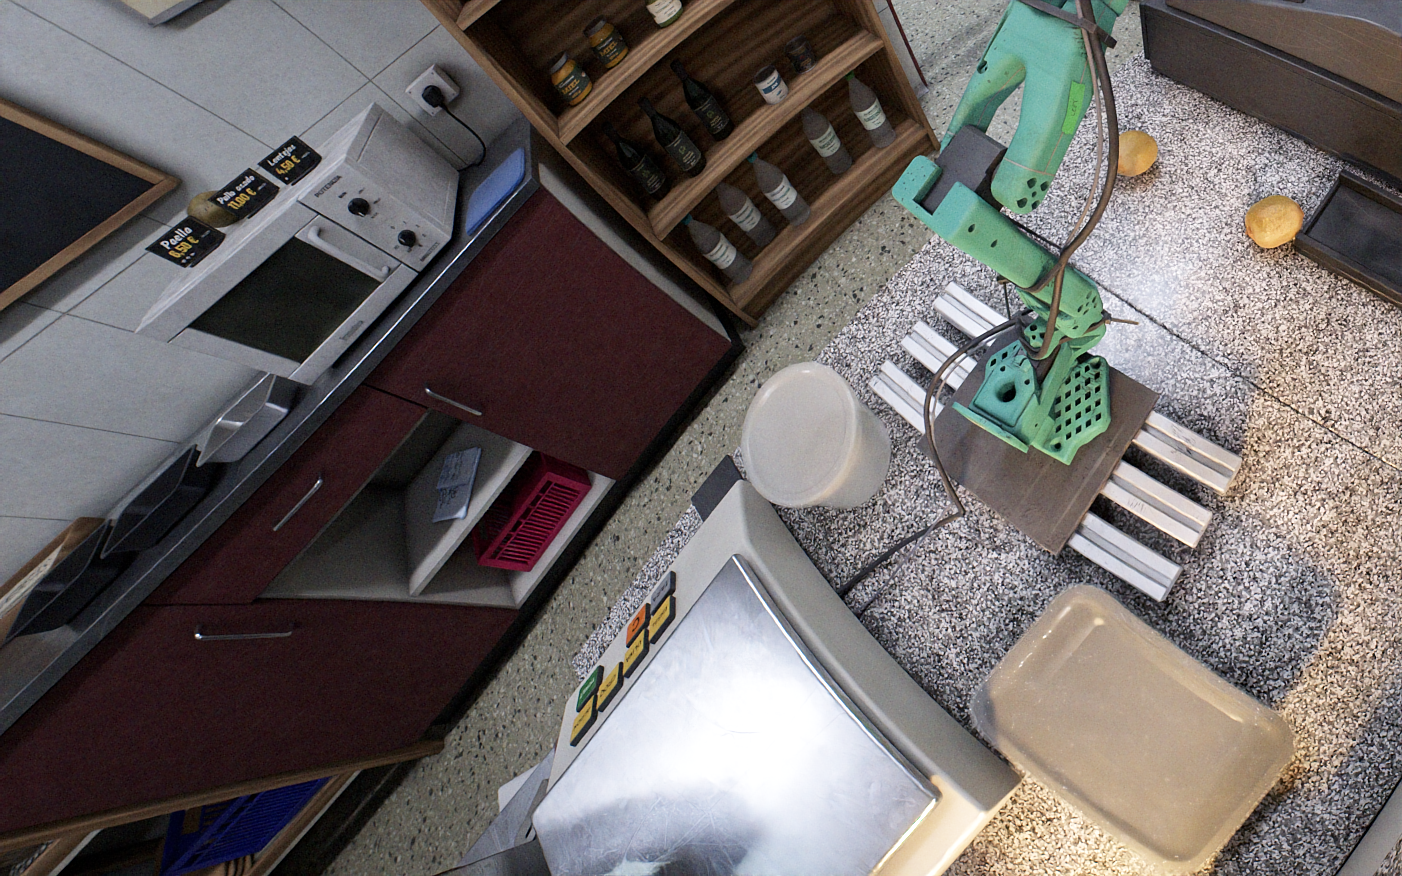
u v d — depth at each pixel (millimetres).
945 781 206
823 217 1516
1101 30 234
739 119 1252
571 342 774
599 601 794
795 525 362
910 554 344
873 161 1655
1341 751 290
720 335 1214
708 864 124
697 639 213
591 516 892
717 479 343
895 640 320
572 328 772
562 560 795
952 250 539
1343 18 496
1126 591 363
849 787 181
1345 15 495
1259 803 266
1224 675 327
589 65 857
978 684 309
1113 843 241
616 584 840
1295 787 273
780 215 1515
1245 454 432
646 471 1065
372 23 370
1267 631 348
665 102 1122
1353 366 479
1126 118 654
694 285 1297
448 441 625
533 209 637
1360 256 530
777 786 169
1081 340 416
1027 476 381
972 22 2305
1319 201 586
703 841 132
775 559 290
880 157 1665
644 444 1016
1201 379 470
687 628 215
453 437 636
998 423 337
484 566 614
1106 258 540
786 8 1367
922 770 208
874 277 1533
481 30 519
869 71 1733
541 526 780
